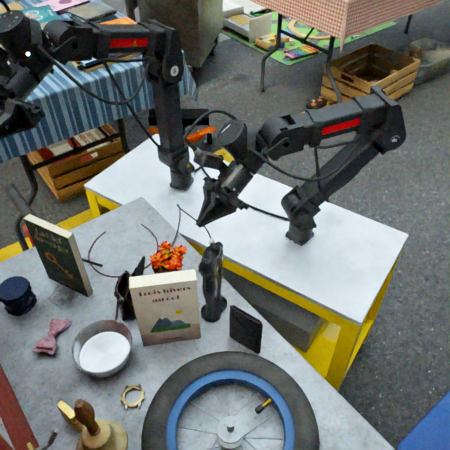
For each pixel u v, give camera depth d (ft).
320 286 3.502
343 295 3.442
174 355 2.828
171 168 4.046
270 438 2.383
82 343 2.816
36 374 2.736
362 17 6.494
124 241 3.518
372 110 3.071
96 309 3.070
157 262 3.061
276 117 3.074
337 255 3.729
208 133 7.852
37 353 2.836
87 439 2.289
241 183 3.085
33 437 2.377
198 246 3.889
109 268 3.325
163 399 2.467
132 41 3.104
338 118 3.040
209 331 2.950
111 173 4.490
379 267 3.639
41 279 3.251
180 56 3.396
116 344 2.836
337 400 2.626
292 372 2.749
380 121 3.160
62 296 3.146
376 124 3.172
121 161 4.630
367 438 2.476
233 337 2.884
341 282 3.530
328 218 4.040
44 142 4.573
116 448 2.379
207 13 8.598
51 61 2.662
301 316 4.204
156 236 3.557
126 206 3.804
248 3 12.525
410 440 4.425
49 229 2.781
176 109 3.709
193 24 8.495
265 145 3.028
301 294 3.468
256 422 2.536
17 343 2.885
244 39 11.129
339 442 2.461
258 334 2.683
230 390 2.668
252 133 2.942
